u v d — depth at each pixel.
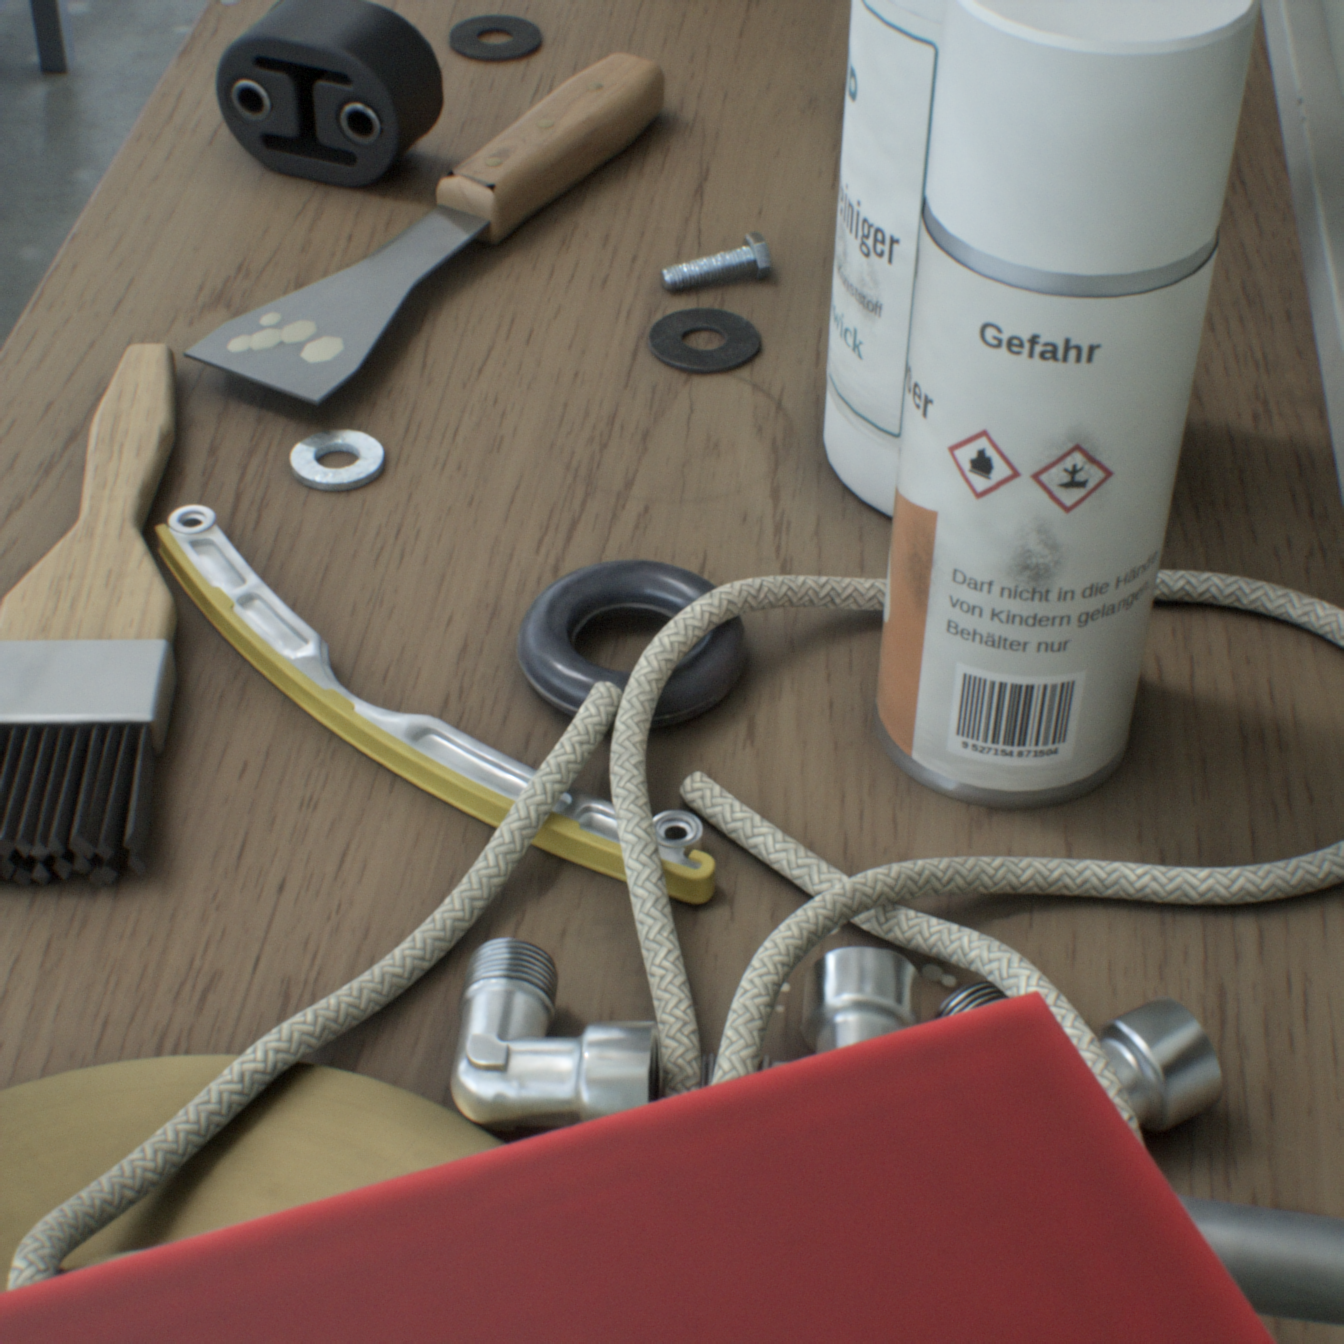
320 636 0.663
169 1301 0.179
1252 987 0.571
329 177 0.847
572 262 0.813
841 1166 0.190
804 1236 0.185
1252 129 0.893
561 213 0.838
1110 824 0.612
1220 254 0.825
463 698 0.644
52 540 0.693
